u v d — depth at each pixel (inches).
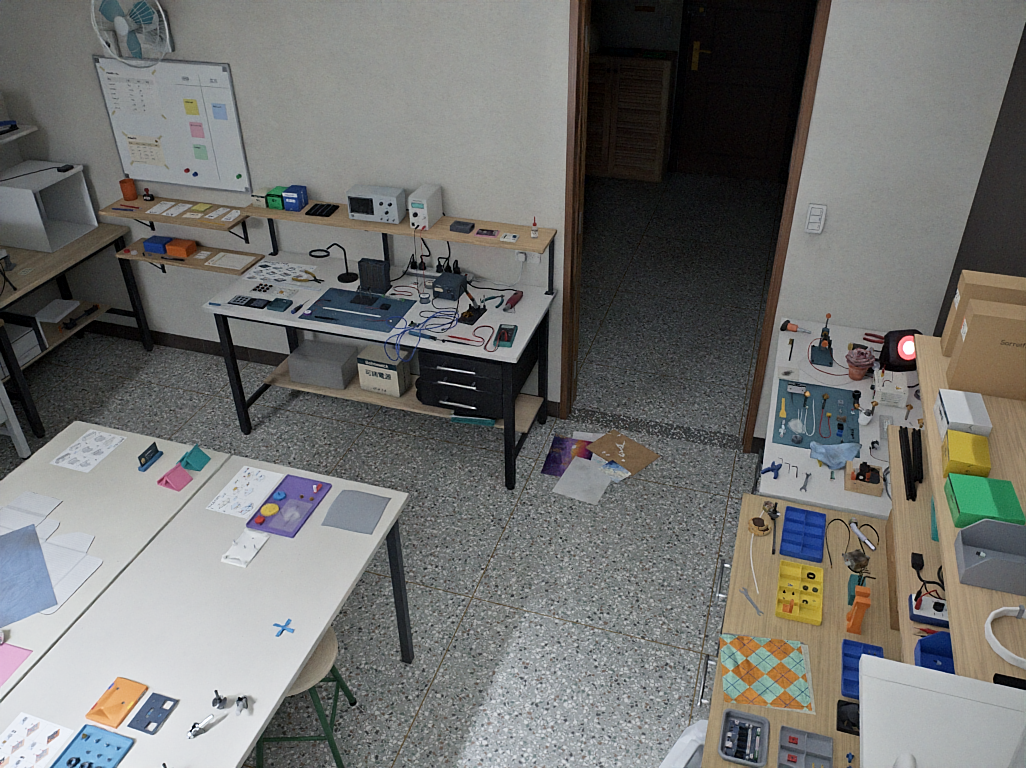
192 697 81.56
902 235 130.59
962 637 55.79
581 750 110.02
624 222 251.48
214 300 151.98
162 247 171.07
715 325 200.82
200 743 77.46
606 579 134.70
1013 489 65.61
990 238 111.19
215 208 166.24
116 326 196.47
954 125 120.08
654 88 260.39
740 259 230.25
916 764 38.41
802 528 101.17
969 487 65.85
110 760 75.75
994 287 79.51
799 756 76.61
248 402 165.47
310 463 159.35
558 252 150.67
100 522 102.00
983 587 59.28
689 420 169.65
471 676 119.70
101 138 168.40
